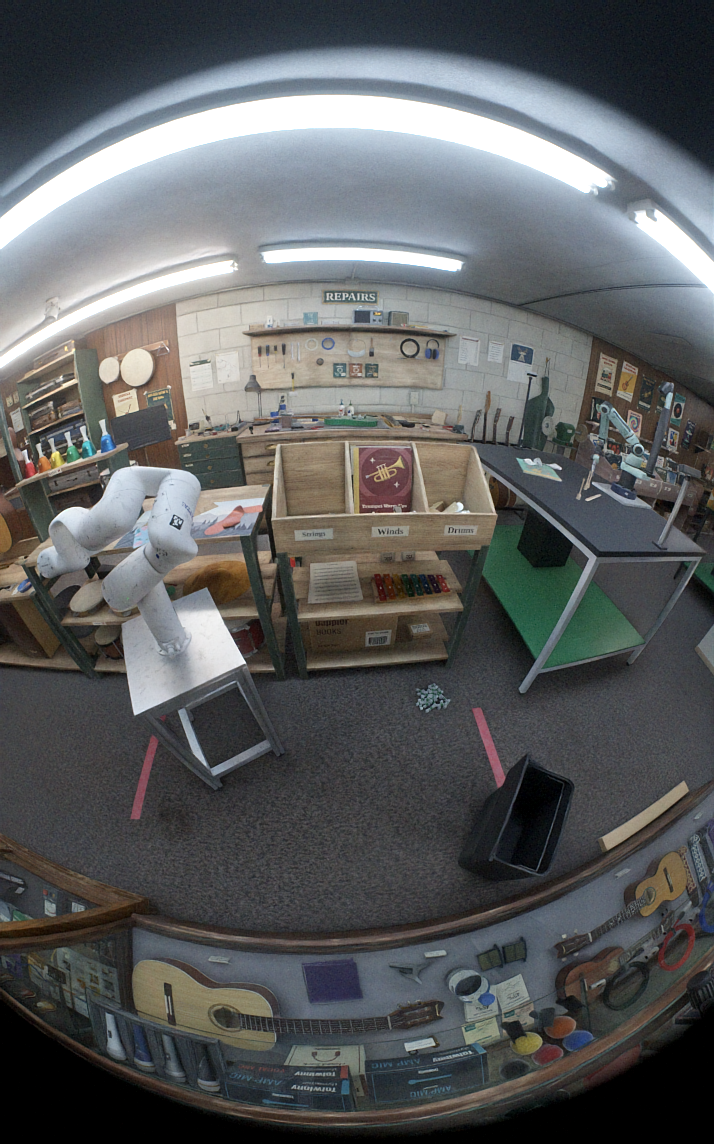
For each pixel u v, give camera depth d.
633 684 1.478
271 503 1.433
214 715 1.368
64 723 1.170
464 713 1.423
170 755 1.175
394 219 0.811
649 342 1.546
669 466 3.016
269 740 1.113
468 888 0.806
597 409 2.679
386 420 2.391
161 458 2.630
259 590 1.175
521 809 1.027
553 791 0.874
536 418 2.743
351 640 1.544
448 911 0.742
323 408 2.605
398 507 1.062
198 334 1.969
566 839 0.896
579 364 2.375
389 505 1.225
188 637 0.877
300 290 1.879
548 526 1.825
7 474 0.863
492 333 2.223
